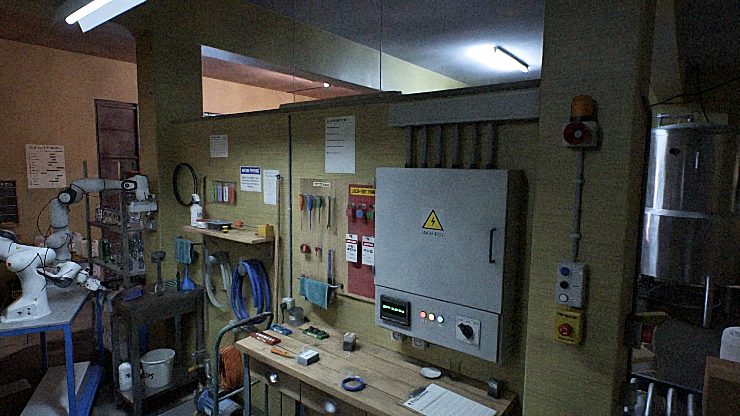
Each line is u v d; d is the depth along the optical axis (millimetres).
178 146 3206
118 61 6111
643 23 1227
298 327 2310
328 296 2225
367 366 1874
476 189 1543
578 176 1338
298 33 4183
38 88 5390
